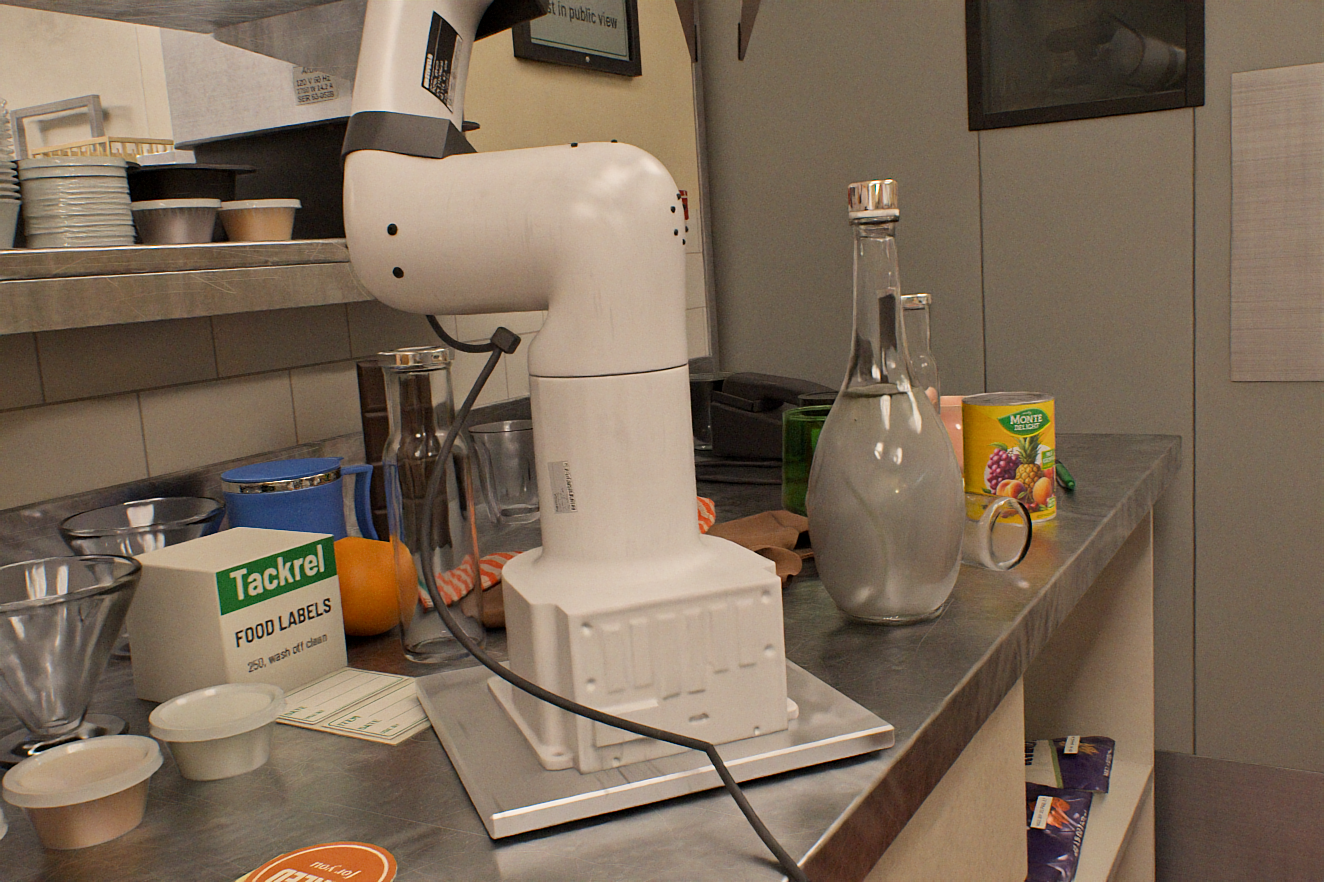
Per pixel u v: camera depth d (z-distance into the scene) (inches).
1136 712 57.00
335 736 25.34
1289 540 55.91
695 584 22.22
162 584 27.29
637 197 22.07
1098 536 38.44
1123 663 56.92
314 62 50.37
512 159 22.79
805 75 63.92
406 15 24.57
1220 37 53.95
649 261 22.19
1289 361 54.64
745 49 41.67
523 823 20.21
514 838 20.31
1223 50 53.98
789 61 64.23
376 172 23.34
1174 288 56.61
